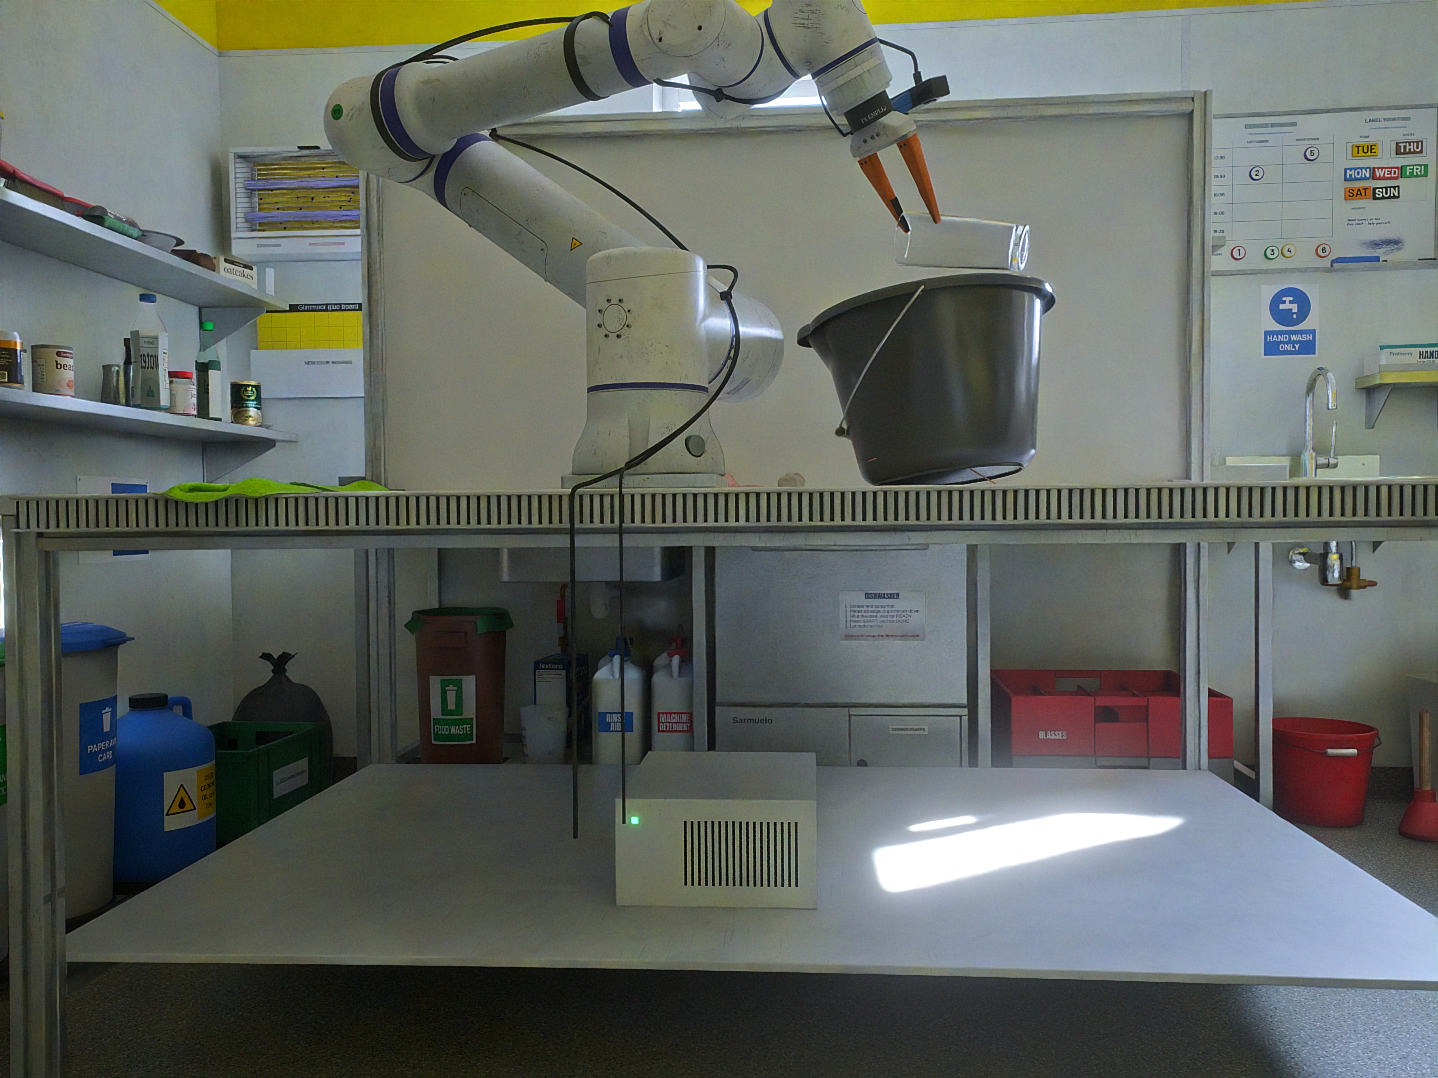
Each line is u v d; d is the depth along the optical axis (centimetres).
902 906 172.8
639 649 348.7
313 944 160.2
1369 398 329.4
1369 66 327.7
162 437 322.4
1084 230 267.4
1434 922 165.9
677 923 166.4
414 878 188.6
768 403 273.9
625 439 147.4
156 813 262.0
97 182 295.5
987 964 150.5
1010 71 335.7
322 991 204.3
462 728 308.1
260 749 295.9
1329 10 328.2
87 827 236.3
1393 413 329.4
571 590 140.8
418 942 160.3
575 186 276.1
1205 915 168.6
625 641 329.5
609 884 184.3
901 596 282.3
